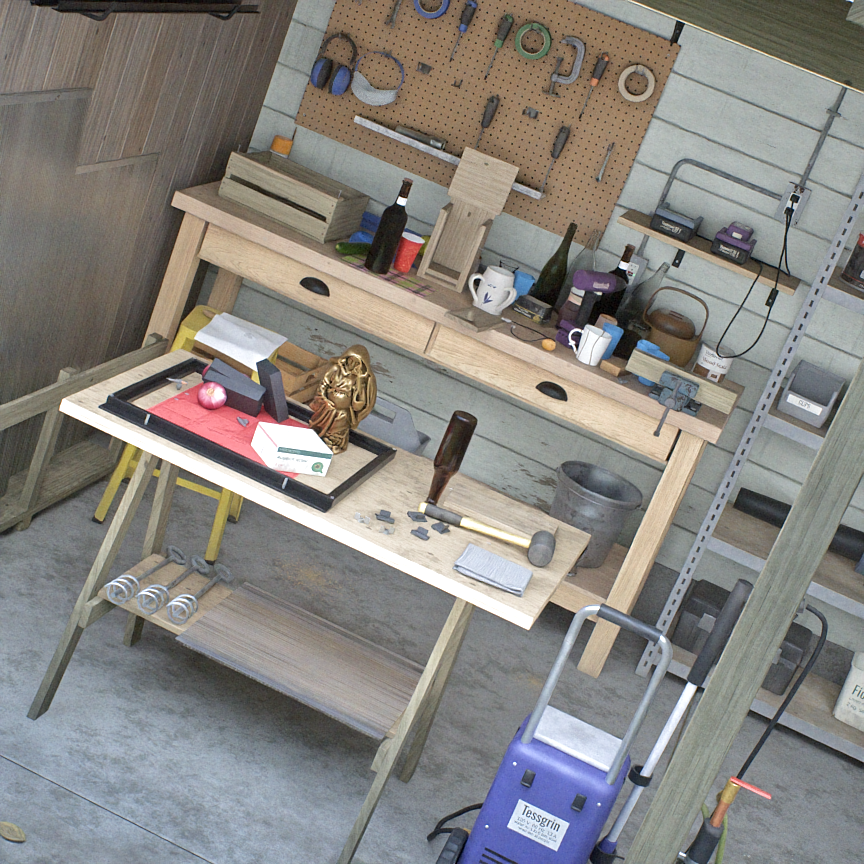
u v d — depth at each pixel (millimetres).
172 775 4025
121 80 4712
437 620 5316
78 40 4373
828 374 5400
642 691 5370
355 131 5729
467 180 5428
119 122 4814
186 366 4203
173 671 4466
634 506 5421
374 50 5650
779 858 4695
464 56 5573
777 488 5635
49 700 4069
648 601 5849
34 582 4638
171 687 4388
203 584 4271
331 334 5943
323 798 4164
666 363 4948
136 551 5022
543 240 5664
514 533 3988
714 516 5276
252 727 4349
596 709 5139
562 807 3776
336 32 5671
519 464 5861
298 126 5807
